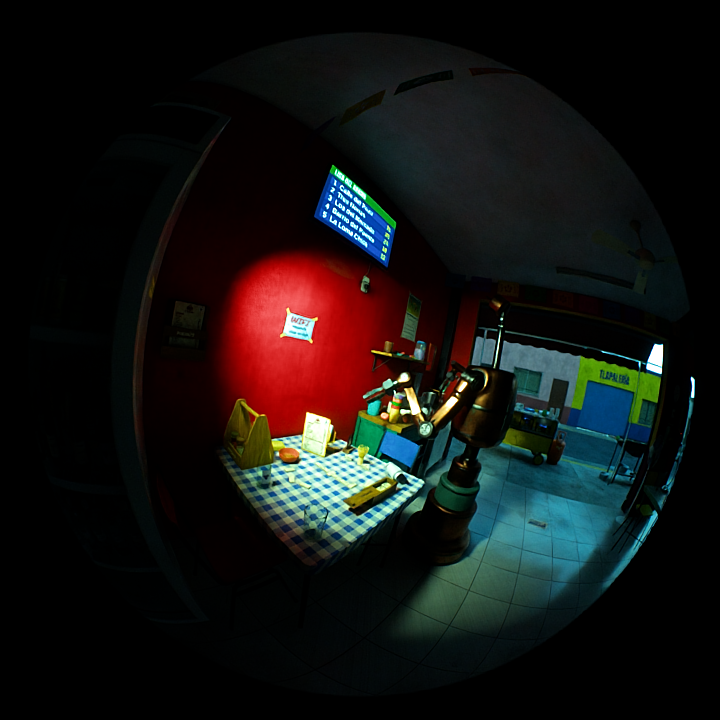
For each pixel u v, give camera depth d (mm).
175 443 807
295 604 711
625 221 569
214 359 923
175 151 207
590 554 768
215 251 808
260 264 996
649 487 543
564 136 371
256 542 731
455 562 1157
